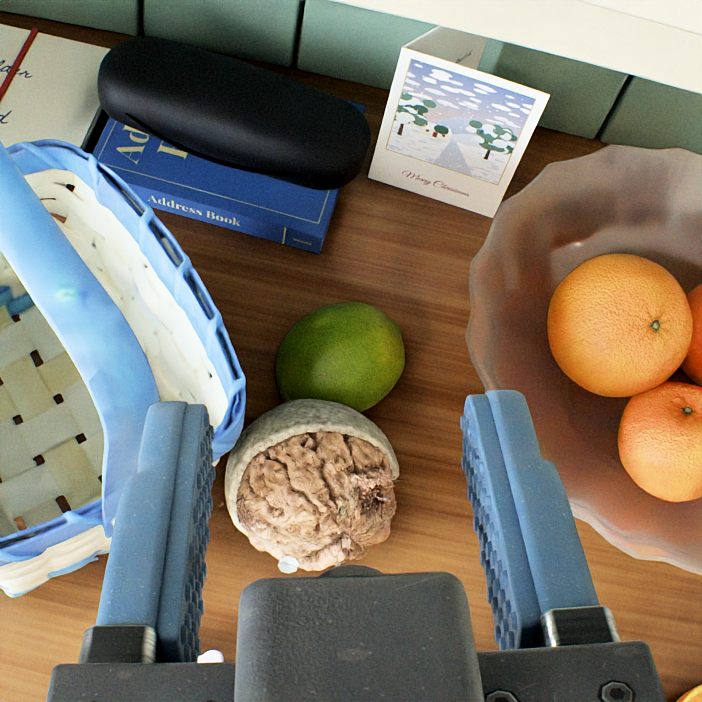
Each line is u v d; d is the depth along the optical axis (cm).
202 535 17.6
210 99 55.5
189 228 58.6
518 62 60.5
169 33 63.4
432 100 54.4
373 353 50.7
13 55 60.7
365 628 11.0
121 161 57.8
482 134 55.6
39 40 61.4
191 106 55.3
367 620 11.1
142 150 58.3
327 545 46.8
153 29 63.3
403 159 59.4
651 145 64.7
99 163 46.8
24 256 30.4
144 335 48.1
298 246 58.7
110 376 29.4
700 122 61.9
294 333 51.7
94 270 50.4
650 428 50.6
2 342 53.4
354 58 62.8
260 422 47.4
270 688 10.3
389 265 59.3
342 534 45.8
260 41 62.8
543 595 14.6
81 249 50.2
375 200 61.1
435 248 60.2
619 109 62.4
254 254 58.4
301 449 45.7
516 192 62.8
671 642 51.7
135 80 55.4
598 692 12.3
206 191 57.7
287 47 62.9
